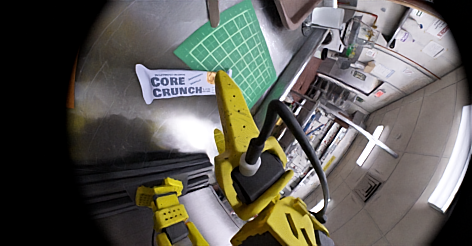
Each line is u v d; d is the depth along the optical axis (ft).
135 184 0.257
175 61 0.320
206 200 0.951
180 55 0.319
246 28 0.466
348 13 2.434
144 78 0.235
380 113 6.484
